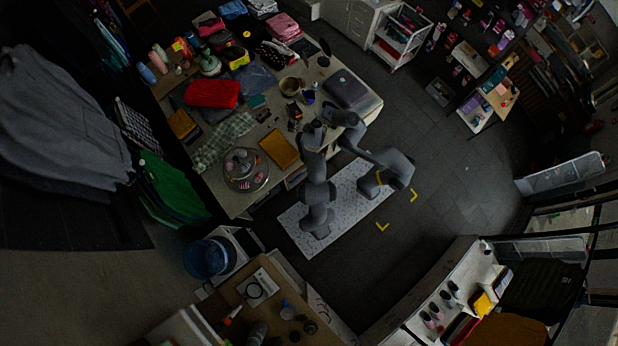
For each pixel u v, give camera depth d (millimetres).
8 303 158
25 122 267
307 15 3068
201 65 1765
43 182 386
